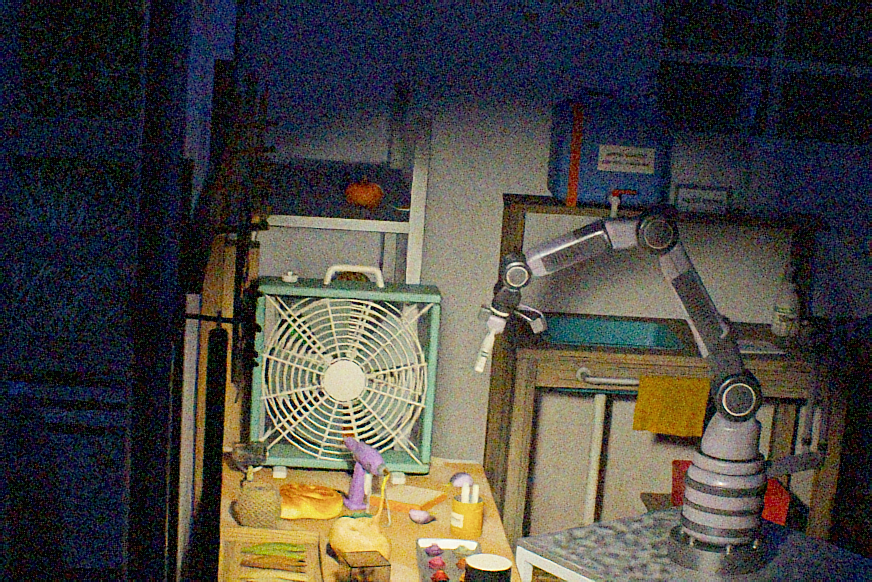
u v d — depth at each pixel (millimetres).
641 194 5409
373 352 3975
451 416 5743
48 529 3995
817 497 5233
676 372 5131
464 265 5654
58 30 9262
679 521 3823
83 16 9395
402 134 5036
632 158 5385
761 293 5746
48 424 6792
